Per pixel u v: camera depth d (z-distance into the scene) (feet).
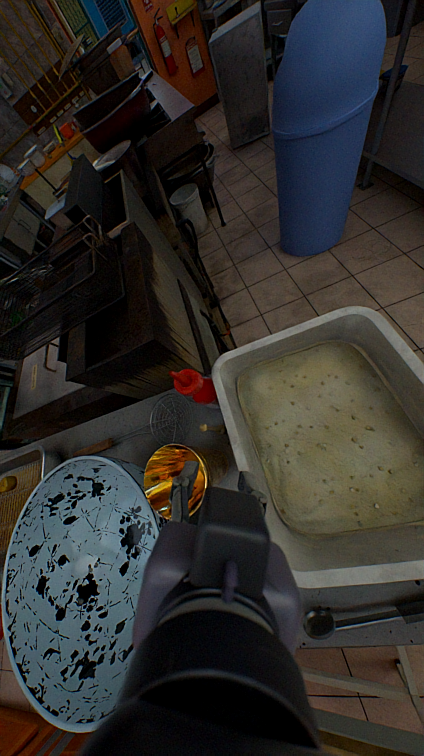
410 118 4.382
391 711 2.236
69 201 1.775
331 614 0.834
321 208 3.859
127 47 6.232
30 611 0.933
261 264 5.411
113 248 1.618
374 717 2.265
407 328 3.604
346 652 2.548
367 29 2.108
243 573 0.187
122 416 1.642
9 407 2.131
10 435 2.027
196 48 8.818
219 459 1.050
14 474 1.762
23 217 7.672
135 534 1.208
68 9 13.944
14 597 0.932
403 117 4.470
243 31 5.435
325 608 0.847
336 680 2.230
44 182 7.877
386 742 0.682
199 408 1.408
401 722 2.179
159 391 1.932
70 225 3.607
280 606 0.195
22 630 0.873
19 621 0.889
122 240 1.720
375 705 2.297
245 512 0.223
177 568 0.211
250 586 0.185
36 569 1.043
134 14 7.770
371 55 2.259
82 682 0.761
